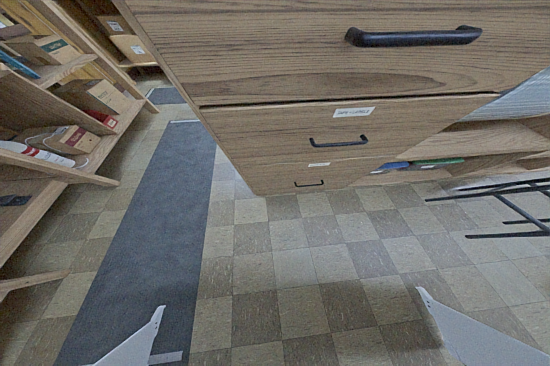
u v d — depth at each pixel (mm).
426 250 691
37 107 715
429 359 496
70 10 1237
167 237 718
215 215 788
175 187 884
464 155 486
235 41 125
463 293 598
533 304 579
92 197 849
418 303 580
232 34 121
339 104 205
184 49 127
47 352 503
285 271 641
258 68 148
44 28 1060
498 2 118
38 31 1028
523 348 338
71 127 789
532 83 266
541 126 526
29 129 778
